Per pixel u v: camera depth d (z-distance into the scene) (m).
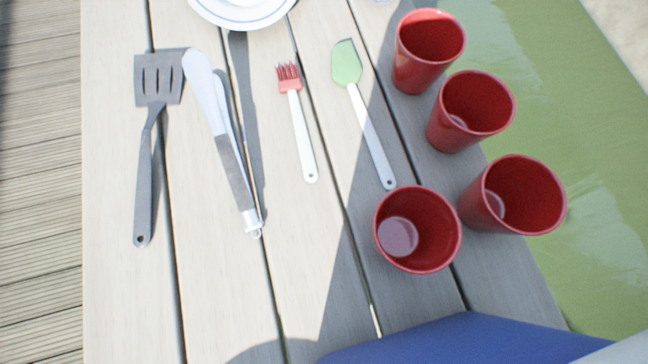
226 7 0.481
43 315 1.014
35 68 1.328
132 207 0.391
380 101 0.452
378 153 0.416
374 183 0.409
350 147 0.426
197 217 0.388
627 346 0.142
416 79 0.409
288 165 0.415
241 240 0.380
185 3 0.507
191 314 0.351
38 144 1.209
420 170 0.417
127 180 0.402
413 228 0.384
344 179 0.410
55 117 1.251
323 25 0.498
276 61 0.472
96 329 0.343
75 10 1.441
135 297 0.355
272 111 0.442
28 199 1.135
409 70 0.397
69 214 1.120
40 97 1.280
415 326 0.346
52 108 1.264
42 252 1.073
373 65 0.485
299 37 0.489
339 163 0.418
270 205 0.395
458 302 0.362
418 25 0.416
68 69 1.330
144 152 0.394
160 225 0.384
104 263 0.367
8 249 1.074
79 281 1.044
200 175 0.407
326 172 0.412
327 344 0.344
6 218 1.110
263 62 0.470
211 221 0.387
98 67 0.461
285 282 0.364
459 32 0.391
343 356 0.309
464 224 0.394
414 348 0.271
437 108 0.361
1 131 1.225
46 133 1.226
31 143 1.213
